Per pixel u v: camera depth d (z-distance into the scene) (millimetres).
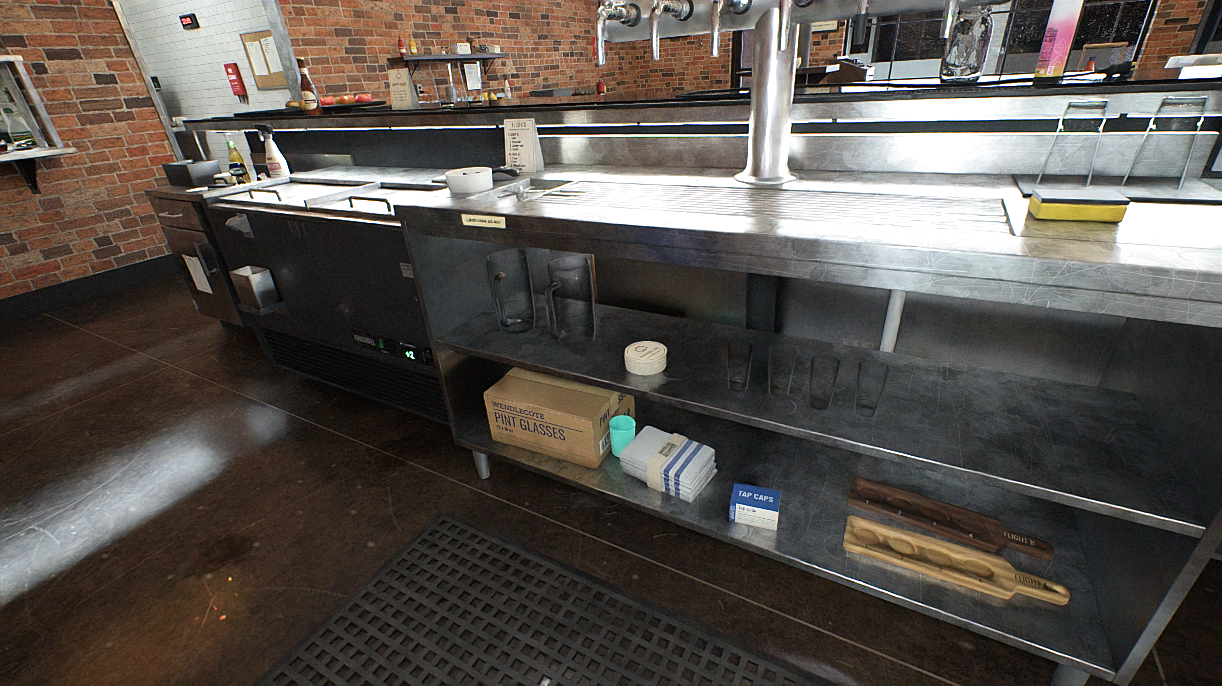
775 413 1067
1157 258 678
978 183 1103
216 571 1457
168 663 1227
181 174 2585
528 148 1546
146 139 3702
